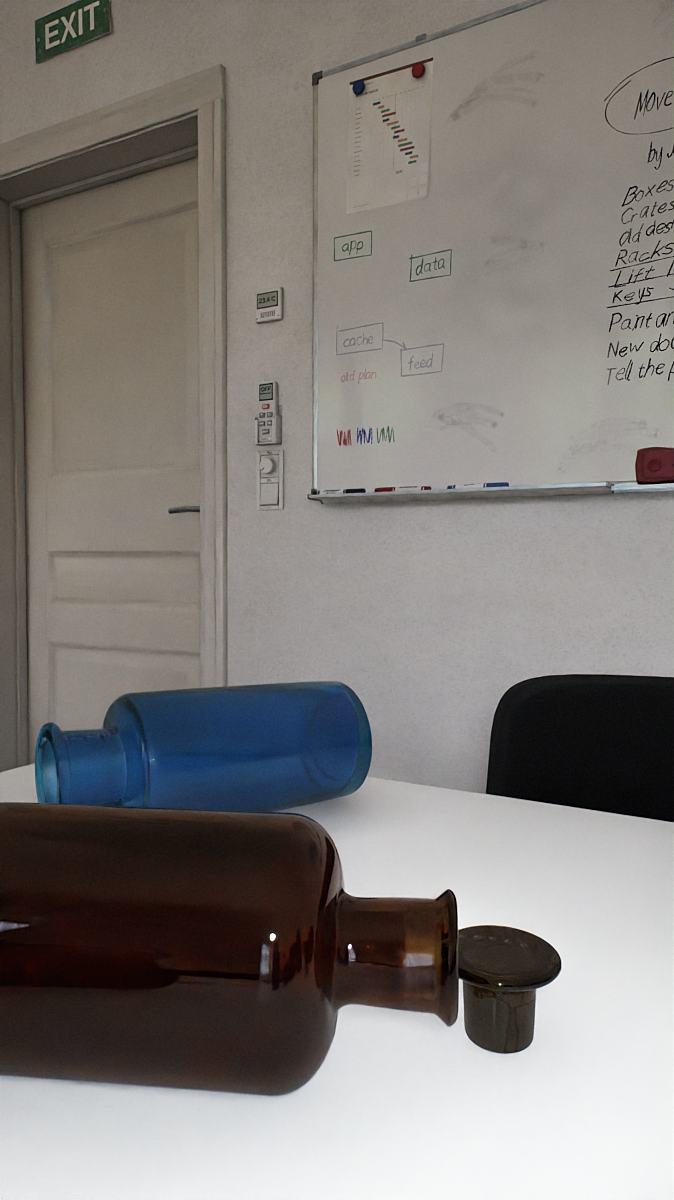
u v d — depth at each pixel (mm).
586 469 1662
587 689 618
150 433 2468
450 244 1790
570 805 597
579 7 1641
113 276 2519
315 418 1970
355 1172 231
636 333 1607
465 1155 238
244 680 2131
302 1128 248
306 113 1980
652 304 1591
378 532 1923
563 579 1713
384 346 1876
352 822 533
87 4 2303
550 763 609
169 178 2389
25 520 2745
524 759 614
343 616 1977
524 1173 231
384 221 1866
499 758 623
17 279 2695
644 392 1603
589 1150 240
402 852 479
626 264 1612
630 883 436
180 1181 227
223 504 2124
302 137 1988
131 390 2500
